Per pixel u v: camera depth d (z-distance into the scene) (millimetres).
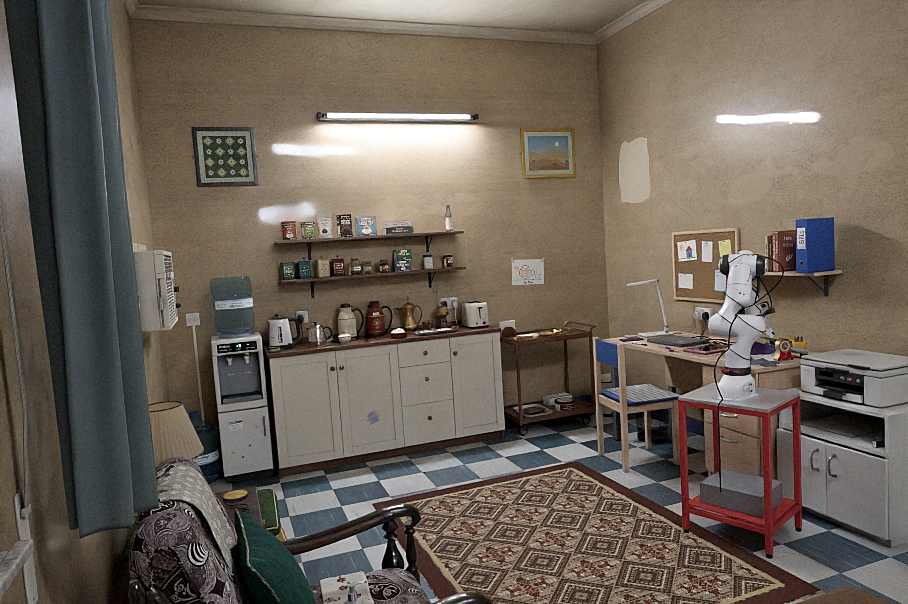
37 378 1445
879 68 3188
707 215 4394
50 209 1315
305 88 4629
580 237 5495
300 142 4639
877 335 3325
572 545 3086
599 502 3571
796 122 3665
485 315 4840
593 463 4208
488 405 4798
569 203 5438
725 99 4148
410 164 4934
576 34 5298
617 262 5438
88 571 1734
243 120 4495
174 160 4357
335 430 4397
